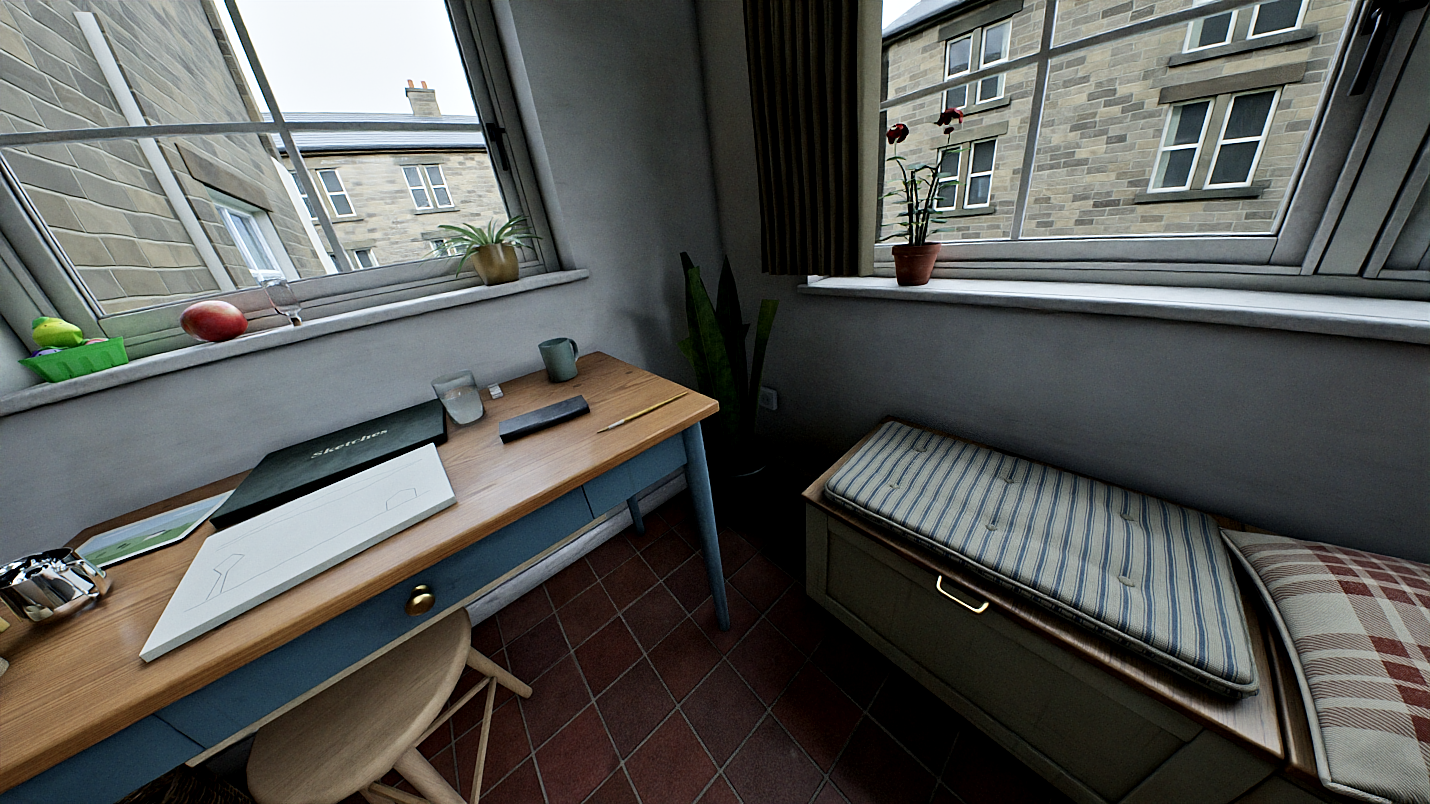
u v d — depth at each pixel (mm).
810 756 687
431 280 912
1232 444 547
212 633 318
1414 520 418
